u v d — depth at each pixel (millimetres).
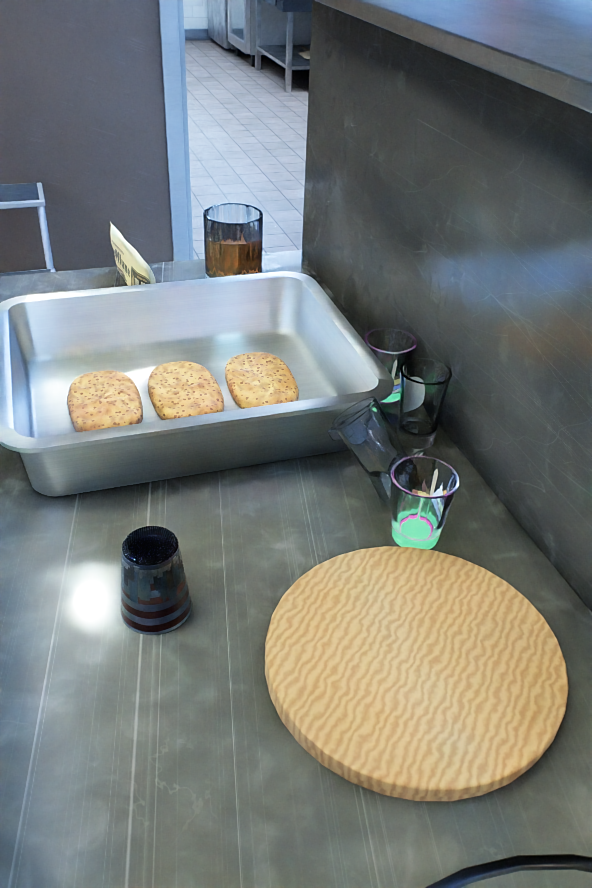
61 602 536
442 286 682
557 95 360
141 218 2892
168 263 1011
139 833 409
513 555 591
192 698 478
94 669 492
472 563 560
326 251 950
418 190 698
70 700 473
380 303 817
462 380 673
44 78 2534
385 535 604
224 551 583
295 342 844
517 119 541
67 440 579
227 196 4011
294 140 4922
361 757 432
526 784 440
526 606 528
